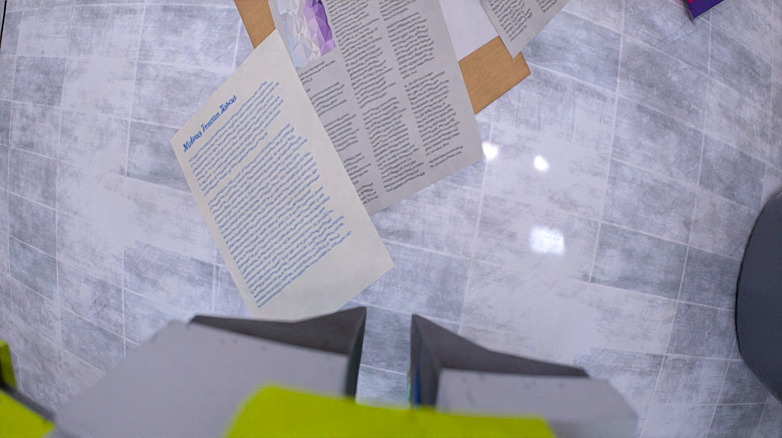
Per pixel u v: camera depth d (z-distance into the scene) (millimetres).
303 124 271
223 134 281
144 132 283
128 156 286
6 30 276
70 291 302
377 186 277
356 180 277
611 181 275
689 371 290
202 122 280
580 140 273
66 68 279
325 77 266
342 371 52
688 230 277
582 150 274
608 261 282
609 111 270
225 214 287
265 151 279
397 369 295
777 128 262
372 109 271
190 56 276
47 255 299
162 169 286
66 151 287
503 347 291
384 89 269
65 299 303
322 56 265
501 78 267
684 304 283
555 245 282
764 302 231
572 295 285
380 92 269
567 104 271
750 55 257
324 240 285
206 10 272
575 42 266
